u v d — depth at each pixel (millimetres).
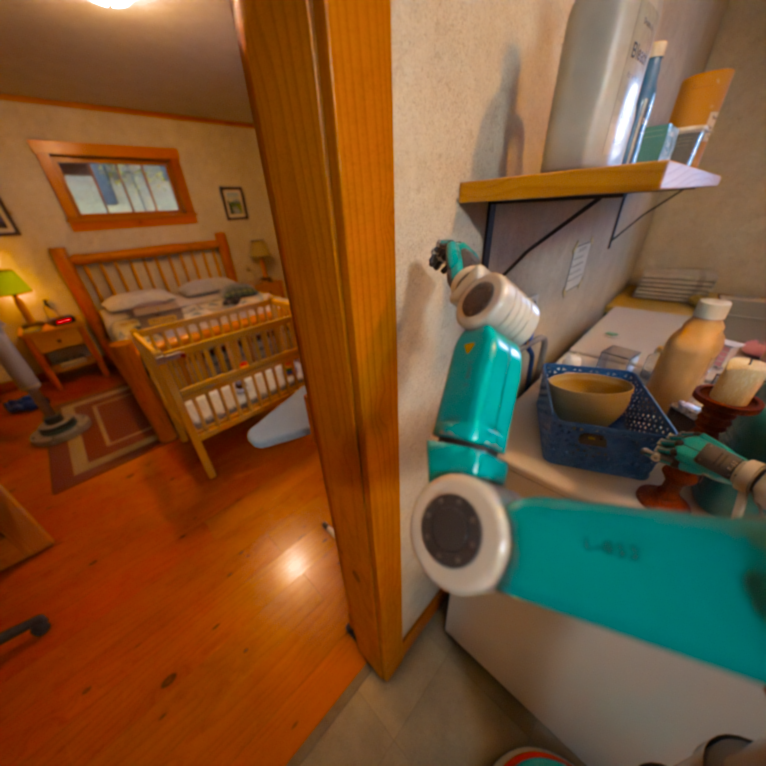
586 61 398
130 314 2940
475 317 286
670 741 662
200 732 1030
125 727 1051
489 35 455
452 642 1203
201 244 3967
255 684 1128
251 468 2092
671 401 746
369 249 402
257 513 1774
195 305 3309
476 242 613
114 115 3175
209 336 2361
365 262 404
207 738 1018
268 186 464
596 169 392
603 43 383
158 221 3684
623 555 158
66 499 1946
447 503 230
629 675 669
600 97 405
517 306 278
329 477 700
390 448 600
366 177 363
